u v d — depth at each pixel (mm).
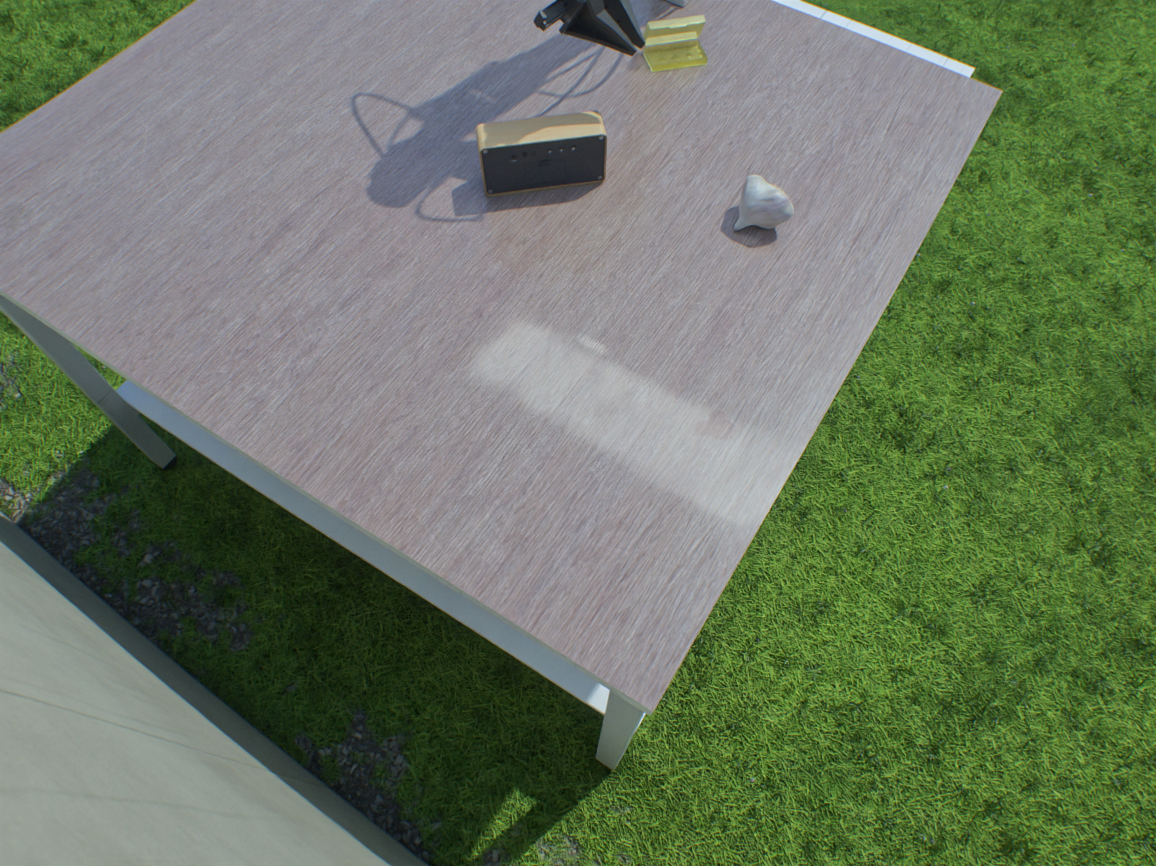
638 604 727
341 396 831
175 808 577
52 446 1606
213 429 812
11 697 542
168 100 1052
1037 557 1488
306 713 1364
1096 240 1884
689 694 1381
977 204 1932
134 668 1021
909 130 1027
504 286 900
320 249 925
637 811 1294
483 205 958
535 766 1326
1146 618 1442
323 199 962
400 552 758
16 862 350
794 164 993
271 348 859
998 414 1649
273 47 1104
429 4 1148
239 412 821
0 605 778
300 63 1085
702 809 1295
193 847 523
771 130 1022
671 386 838
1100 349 1730
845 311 885
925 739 1345
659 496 778
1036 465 1593
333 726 1354
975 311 1775
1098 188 1956
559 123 917
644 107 1041
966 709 1368
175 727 861
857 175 985
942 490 1566
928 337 1740
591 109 1039
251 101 1048
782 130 1022
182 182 978
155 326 873
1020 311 1777
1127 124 2082
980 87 1073
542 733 1351
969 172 1985
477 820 1286
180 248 926
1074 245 1875
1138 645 1418
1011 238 1881
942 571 1487
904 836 1272
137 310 884
